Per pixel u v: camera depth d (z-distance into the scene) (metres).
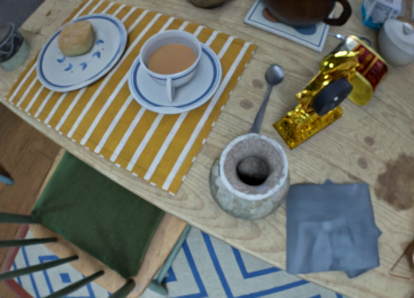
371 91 0.409
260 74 0.479
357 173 0.419
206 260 1.087
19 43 0.475
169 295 1.039
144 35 0.511
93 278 0.587
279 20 0.497
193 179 0.420
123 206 0.640
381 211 0.397
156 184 0.416
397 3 0.443
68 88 0.455
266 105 0.450
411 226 0.385
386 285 0.355
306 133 0.417
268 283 1.049
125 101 0.462
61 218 0.623
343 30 0.519
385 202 0.401
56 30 0.530
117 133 0.444
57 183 0.649
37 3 1.333
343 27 0.523
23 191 1.187
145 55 0.425
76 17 0.540
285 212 0.402
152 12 0.532
